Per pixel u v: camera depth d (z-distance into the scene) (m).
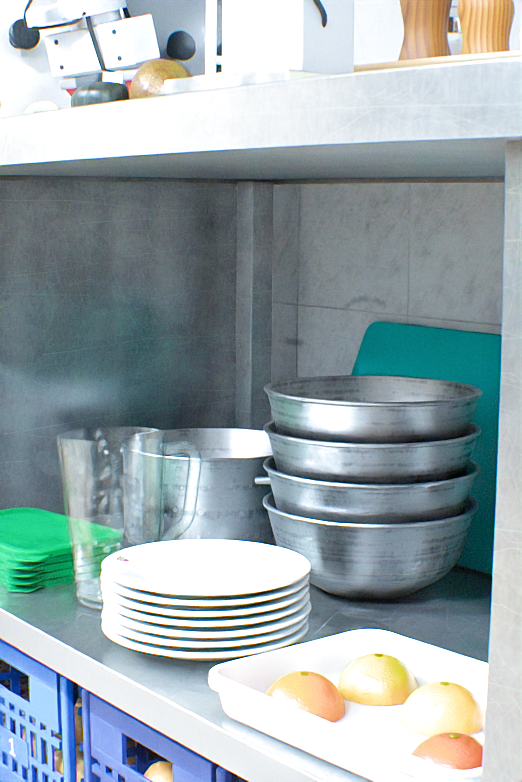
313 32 0.968
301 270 2.080
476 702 1.133
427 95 0.779
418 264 1.870
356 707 1.185
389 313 1.926
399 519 1.458
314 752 1.071
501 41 1.028
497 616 0.863
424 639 1.387
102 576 1.343
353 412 1.436
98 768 1.473
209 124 0.958
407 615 1.473
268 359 2.043
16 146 1.204
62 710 1.528
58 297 1.930
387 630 1.418
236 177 1.947
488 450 1.692
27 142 1.186
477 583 1.603
